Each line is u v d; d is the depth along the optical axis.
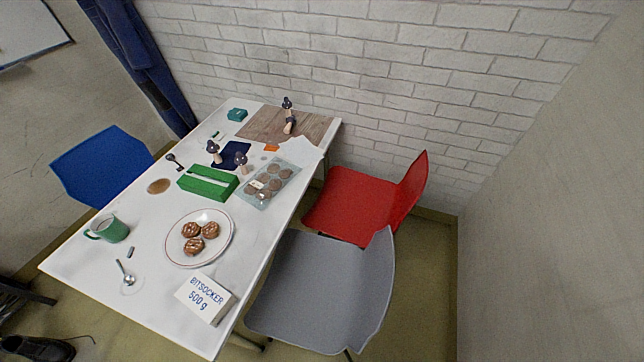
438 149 1.292
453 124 1.159
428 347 1.237
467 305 1.158
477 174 1.320
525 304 0.781
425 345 1.243
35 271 1.510
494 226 1.113
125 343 1.272
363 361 1.205
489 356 0.887
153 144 2.059
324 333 0.892
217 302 0.668
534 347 0.696
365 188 1.349
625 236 0.532
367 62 1.087
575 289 0.619
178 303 0.720
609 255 0.556
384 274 0.769
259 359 1.218
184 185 0.967
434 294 1.405
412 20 0.912
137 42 1.281
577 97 0.802
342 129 1.423
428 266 1.514
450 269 1.489
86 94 1.527
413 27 0.928
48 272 0.788
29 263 1.472
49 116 1.388
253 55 1.267
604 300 0.539
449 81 1.025
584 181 0.683
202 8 1.172
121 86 1.706
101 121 1.646
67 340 1.284
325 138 1.214
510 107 1.014
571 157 0.757
